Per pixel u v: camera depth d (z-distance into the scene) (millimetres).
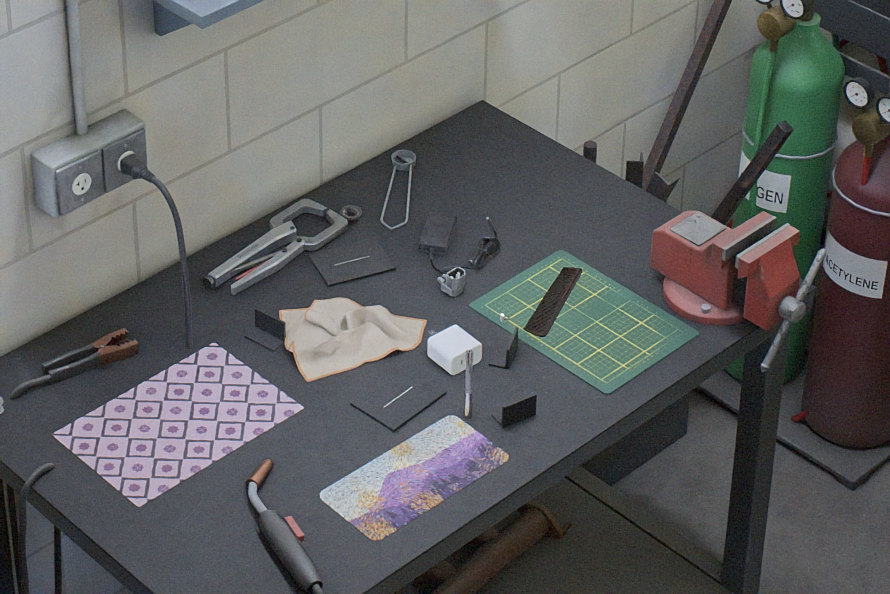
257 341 3679
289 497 3379
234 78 3805
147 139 3721
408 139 4161
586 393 3560
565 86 4454
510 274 3818
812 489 4596
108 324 3730
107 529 3330
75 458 3460
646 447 4649
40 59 3495
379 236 3915
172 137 3759
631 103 4633
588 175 4054
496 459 3436
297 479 3411
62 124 3579
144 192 3765
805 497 4577
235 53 3784
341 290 3792
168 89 3709
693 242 3697
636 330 3684
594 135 4587
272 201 3993
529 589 4123
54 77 3529
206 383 3599
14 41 3445
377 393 3564
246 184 3929
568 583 4133
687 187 4902
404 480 3402
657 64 4642
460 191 4021
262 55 3830
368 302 3763
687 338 3664
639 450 4635
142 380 3610
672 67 4683
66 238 3683
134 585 3265
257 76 3842
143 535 3318
